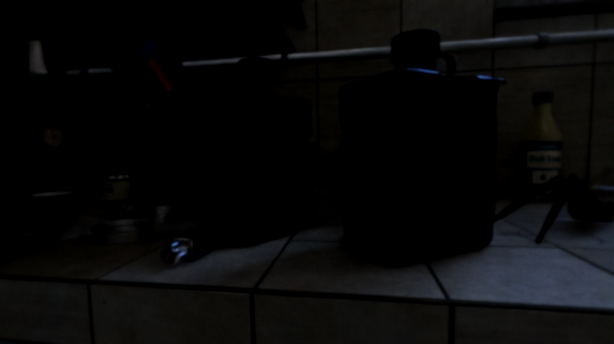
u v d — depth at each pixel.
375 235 0.326
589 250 0.356
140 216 0.539
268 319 0.270
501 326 0.238
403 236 0.310
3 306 0.318
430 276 0.296
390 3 0.795
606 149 0.742
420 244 0.319
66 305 0.305
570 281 0.279
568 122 0.751
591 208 0.459
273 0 0.421
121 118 0.951
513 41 0.694
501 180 0.786
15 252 0.382
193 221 0.544
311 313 0.263
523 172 0.674
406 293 0.263
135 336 0.294
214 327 0.279
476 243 0.357
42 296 0.309
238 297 0.273
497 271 0.304
